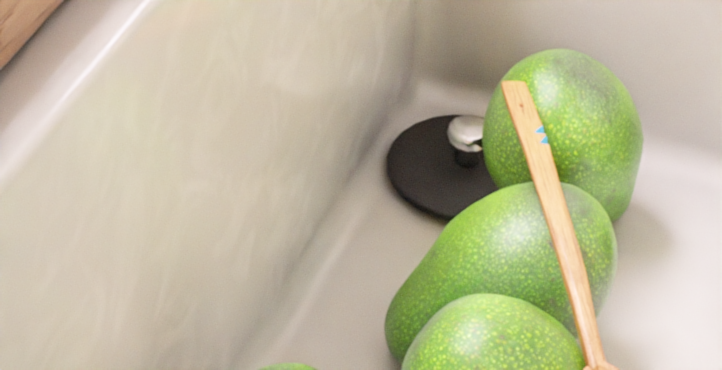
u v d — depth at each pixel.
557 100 0.746
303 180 0.752
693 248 0.812
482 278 0.703
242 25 0.639
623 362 0.761
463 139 0.814
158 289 0.630
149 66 0.572
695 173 0.846
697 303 0.788
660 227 0.821
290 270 0.768
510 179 0.765
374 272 0.789
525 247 0.699
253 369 0.740
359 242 0.802
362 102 0.802
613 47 0.831
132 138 0.574
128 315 0.610
